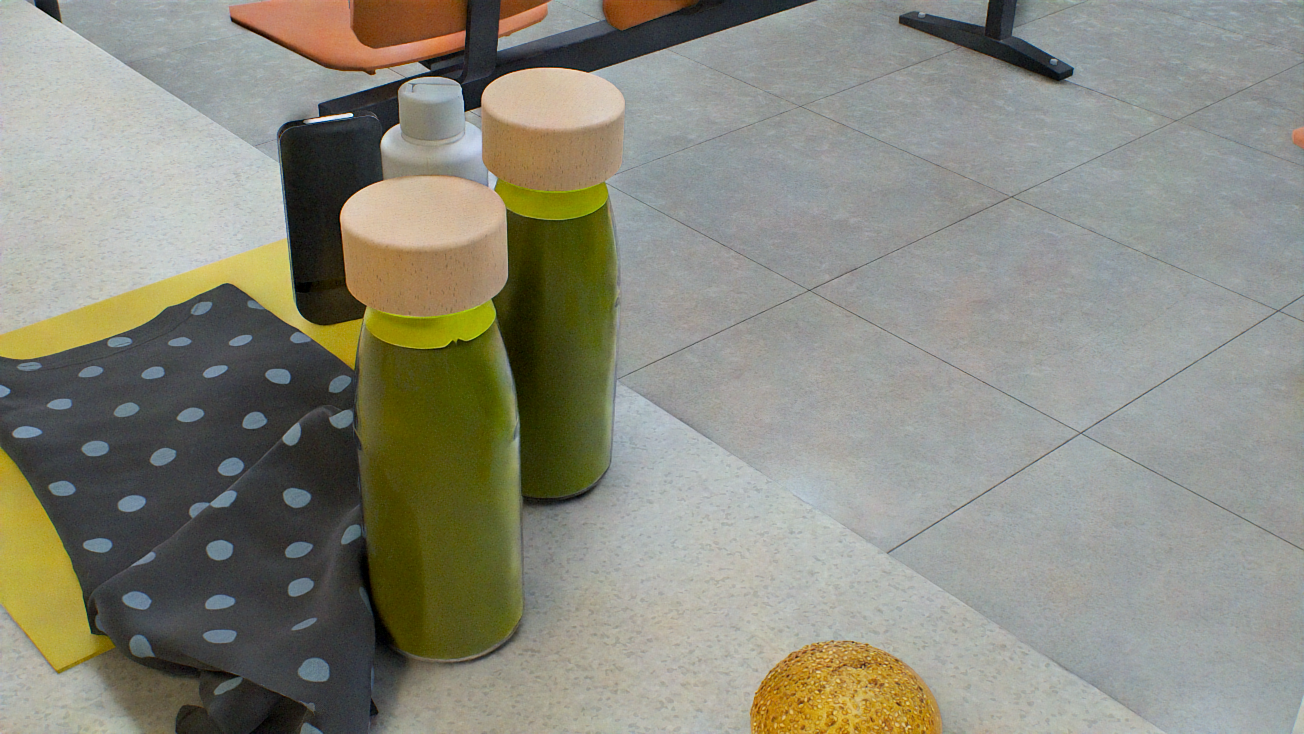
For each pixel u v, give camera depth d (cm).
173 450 77.2
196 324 87.6
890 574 71.7
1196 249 310.3
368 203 58.5
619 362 272.7
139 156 107.1
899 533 234.4
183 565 68.6
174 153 107.6
